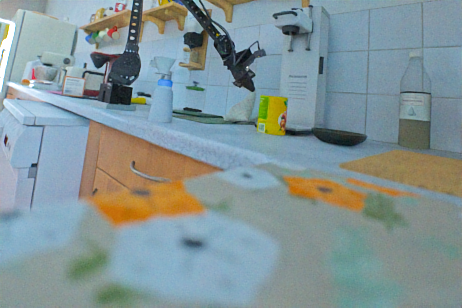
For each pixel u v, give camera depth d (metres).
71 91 1.273
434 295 0.082
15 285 0.068
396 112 0.730
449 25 0.675
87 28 2.362
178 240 0.107
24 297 0.064
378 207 0.174
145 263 0.089
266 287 0.083
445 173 0.307
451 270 0.098
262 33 1.129
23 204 0.705
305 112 0.787
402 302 0.079
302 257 0.104
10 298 0.063
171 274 0.085
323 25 0.827
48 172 0.758
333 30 0.909
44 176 0.750
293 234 0.124
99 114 0.718
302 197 0.181
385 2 0.812
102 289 0.073
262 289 0.082
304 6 0.983
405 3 0.770
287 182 0.217
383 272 0.096
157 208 0.136
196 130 0.524
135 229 0.112
